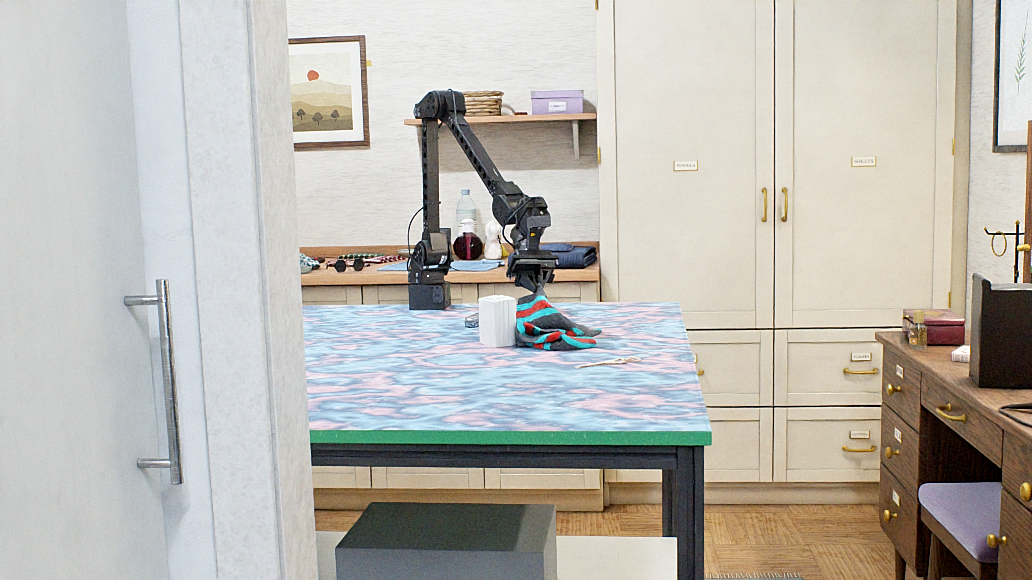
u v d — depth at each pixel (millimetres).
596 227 4092
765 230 3481
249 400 1019
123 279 960
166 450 1052
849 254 3471
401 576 1965
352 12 4069
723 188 3481
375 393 1724
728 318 3532
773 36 3394
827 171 3441
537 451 1472
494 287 3514
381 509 2187
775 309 3513
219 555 1045
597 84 3470
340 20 4078
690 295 3540
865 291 3482
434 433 1476
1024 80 2902
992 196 3214
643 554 2630
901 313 3475
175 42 995
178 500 1058
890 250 3456
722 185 3480
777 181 3455
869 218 3449
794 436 3571
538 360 1970
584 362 1938
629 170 3503
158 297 955
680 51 3435
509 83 4049
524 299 2204
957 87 3388
